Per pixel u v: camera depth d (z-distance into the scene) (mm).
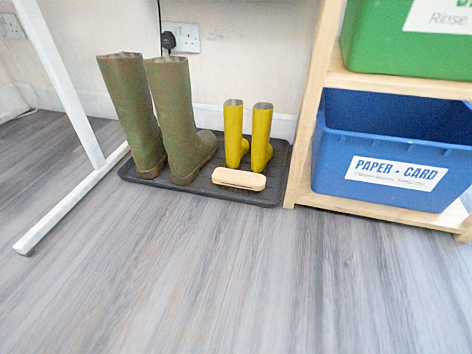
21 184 811
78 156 925
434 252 623
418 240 650
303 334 488
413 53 441
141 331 492
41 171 860
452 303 532
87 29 905
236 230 674
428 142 524
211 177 826
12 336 486
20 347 472
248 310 521
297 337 484
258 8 727
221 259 609
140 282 566
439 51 430
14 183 815
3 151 949
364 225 686
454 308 524
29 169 868
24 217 708
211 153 896
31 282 567
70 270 588
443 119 737
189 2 763
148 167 791
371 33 438
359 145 571
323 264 599
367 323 503
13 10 931
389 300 536
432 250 627
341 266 595
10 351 468
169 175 838
